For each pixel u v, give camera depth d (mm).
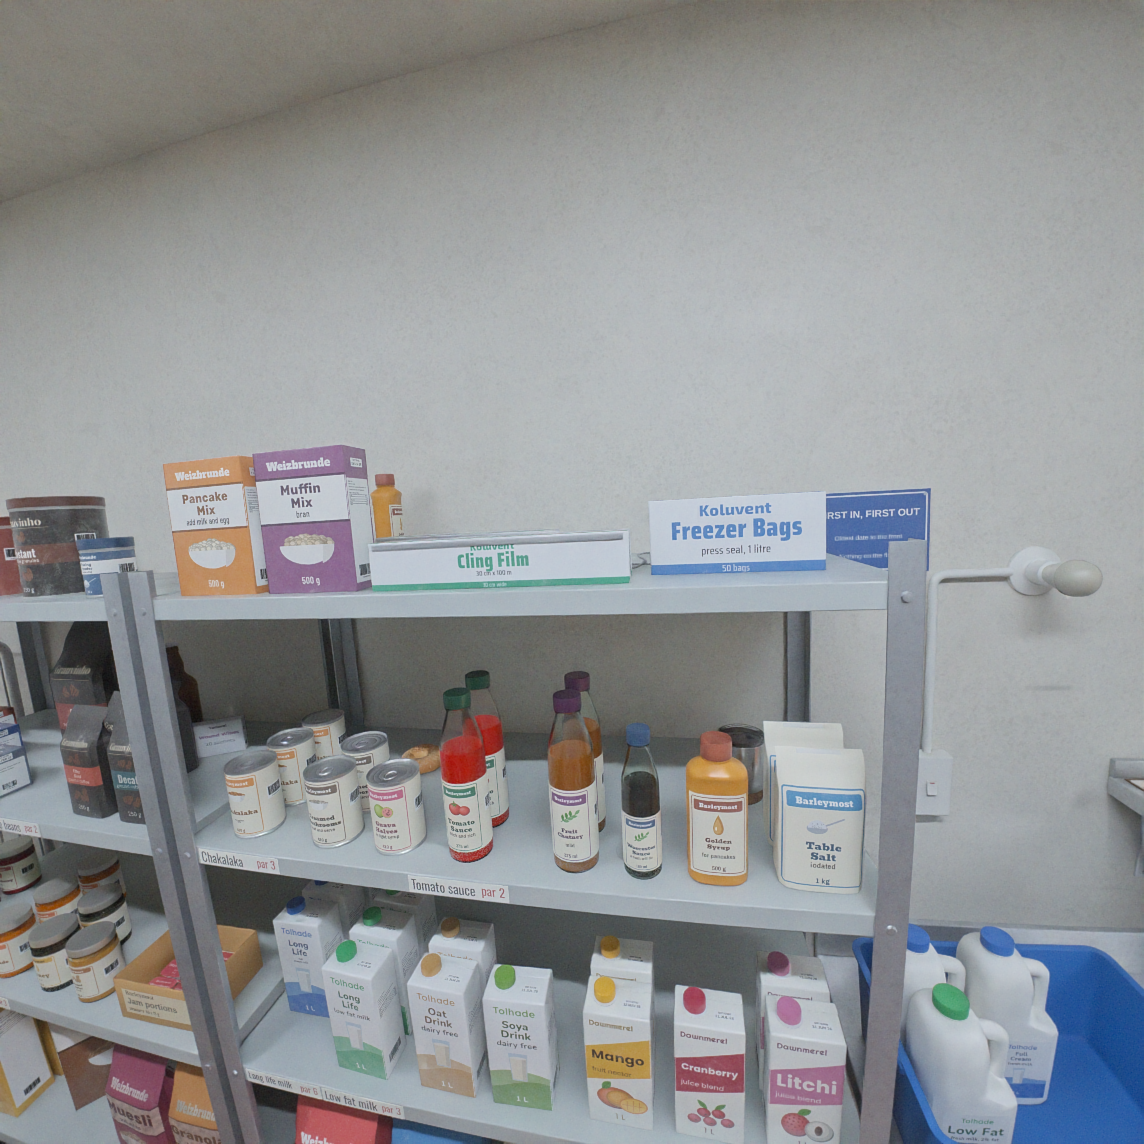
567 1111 689
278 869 688
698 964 918
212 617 654
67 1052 1006
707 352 904
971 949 724
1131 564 812
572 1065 753
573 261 929
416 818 695
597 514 983
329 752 897
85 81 879
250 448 1118
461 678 1087
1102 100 733
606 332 935
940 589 878
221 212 1059
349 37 855
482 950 763
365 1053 741
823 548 581
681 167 871
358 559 645
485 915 1068
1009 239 787
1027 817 896
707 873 592
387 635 1110
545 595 558
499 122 922
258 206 1040
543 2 817
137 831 755
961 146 783
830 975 943
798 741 645
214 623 1202
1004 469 834
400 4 803
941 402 840
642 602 538
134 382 1160
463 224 960
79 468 1228
